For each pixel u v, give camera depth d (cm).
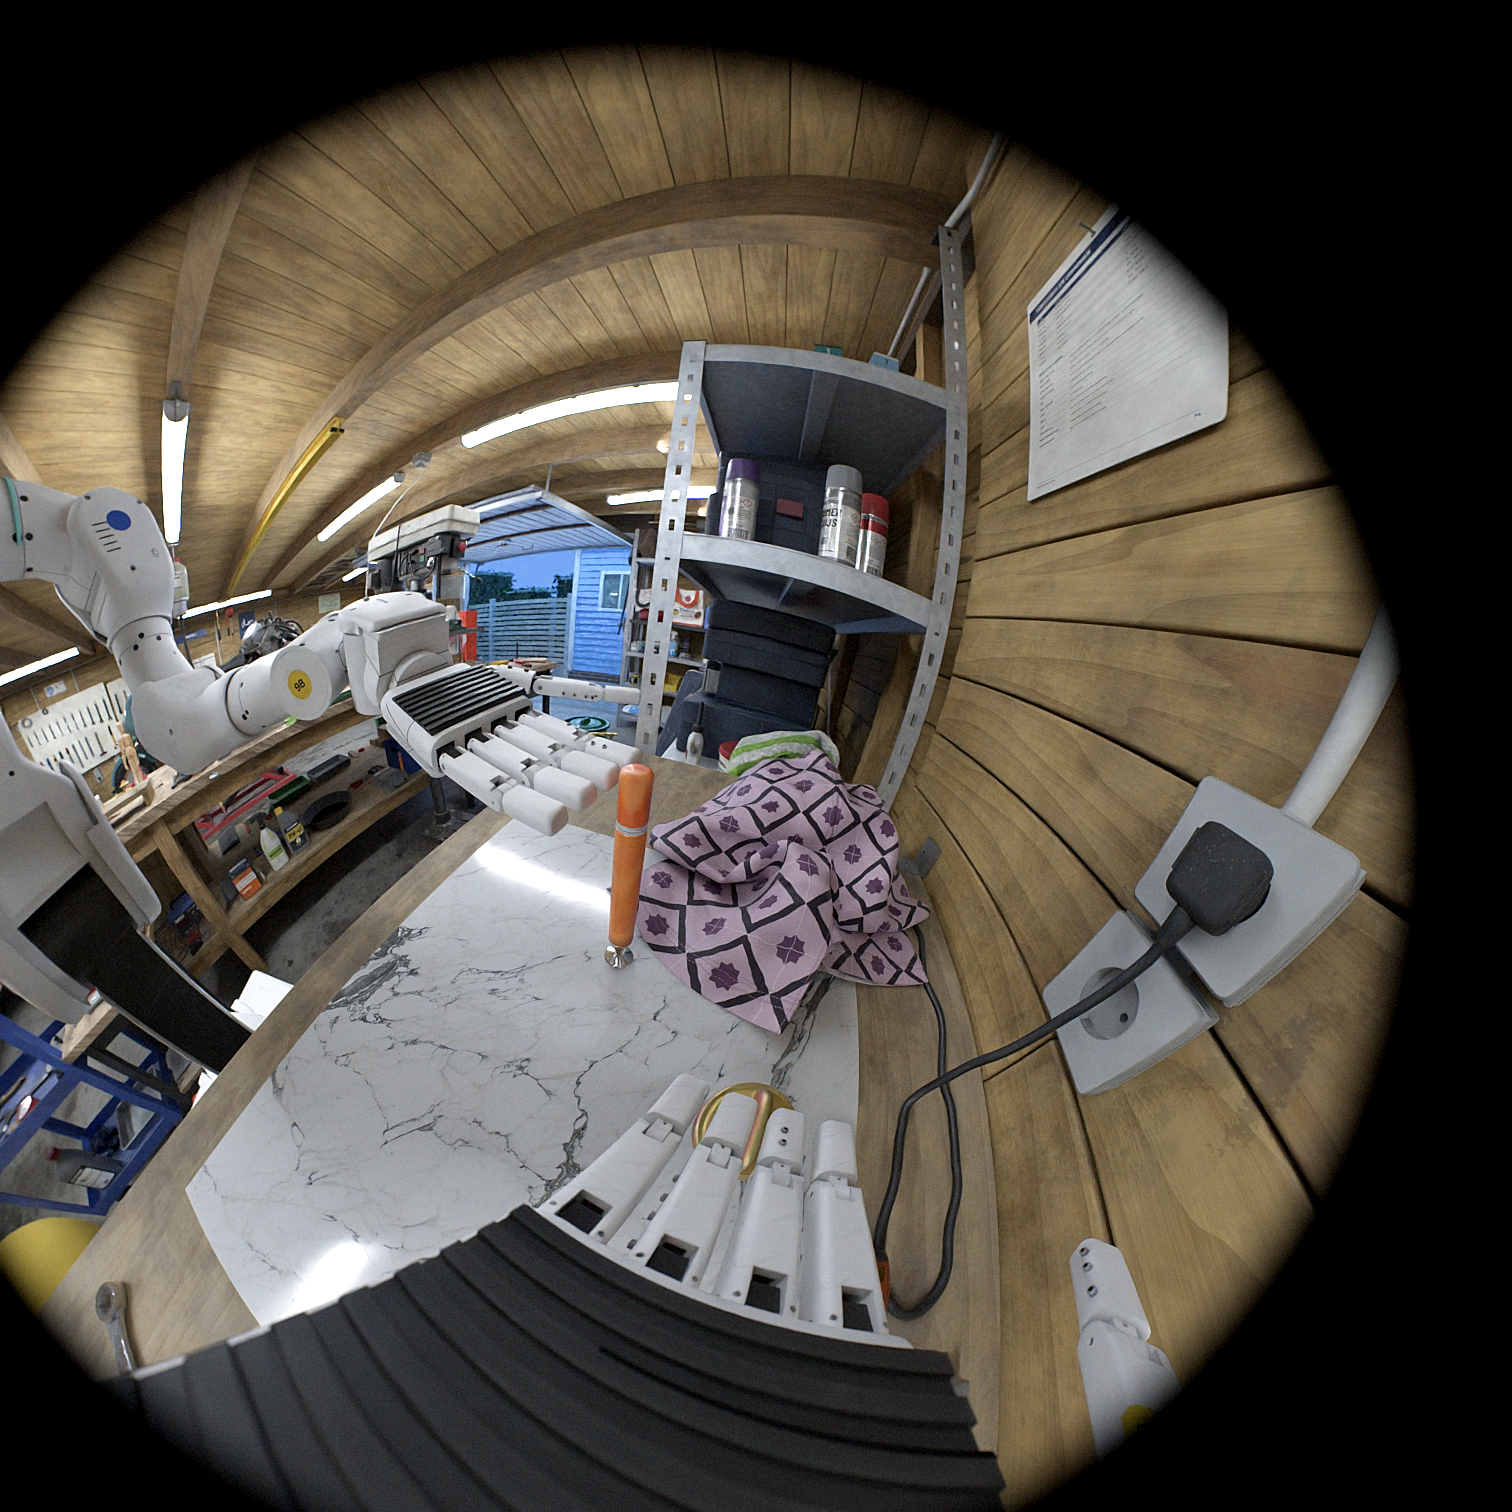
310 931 95.4
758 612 55.9
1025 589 12.7
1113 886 6.1
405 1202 6.3
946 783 32.2
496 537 224.1
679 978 21.6
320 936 95.7
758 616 56.3
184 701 10.4
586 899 26.9
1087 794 9.3
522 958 21.5
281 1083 8.0
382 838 155.4
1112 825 6.8
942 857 30.7
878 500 27.6
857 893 26.3
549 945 22.8
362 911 113.5
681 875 30.2
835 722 105.3
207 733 12.7
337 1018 13.6
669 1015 19.3
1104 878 7.1
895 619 45.6
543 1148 11.3
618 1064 16.2
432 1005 16.9
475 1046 15.5
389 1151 8.4
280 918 93.4
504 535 221.2
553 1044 16.7
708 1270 5.8
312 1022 12.5
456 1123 11.3
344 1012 14.1
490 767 15.3
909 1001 19.4
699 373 17.0
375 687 17.3
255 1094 6.3
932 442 14.7
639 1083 15.3
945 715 33.1
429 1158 9.0
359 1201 5.1
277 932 87.1
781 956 20.8
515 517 174.1
